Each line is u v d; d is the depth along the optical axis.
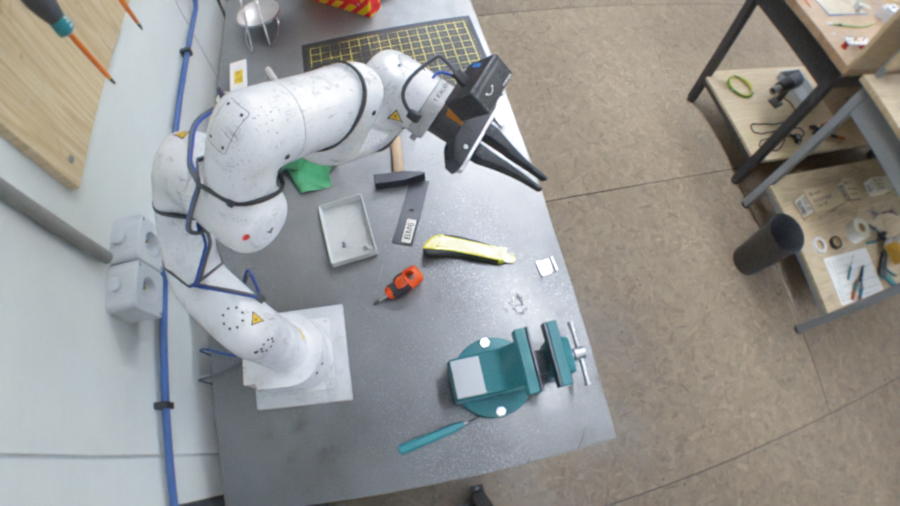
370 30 1.128
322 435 0.741
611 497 1.449
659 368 1.635
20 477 0.341
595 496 1.453
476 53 1.087
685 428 1.539
